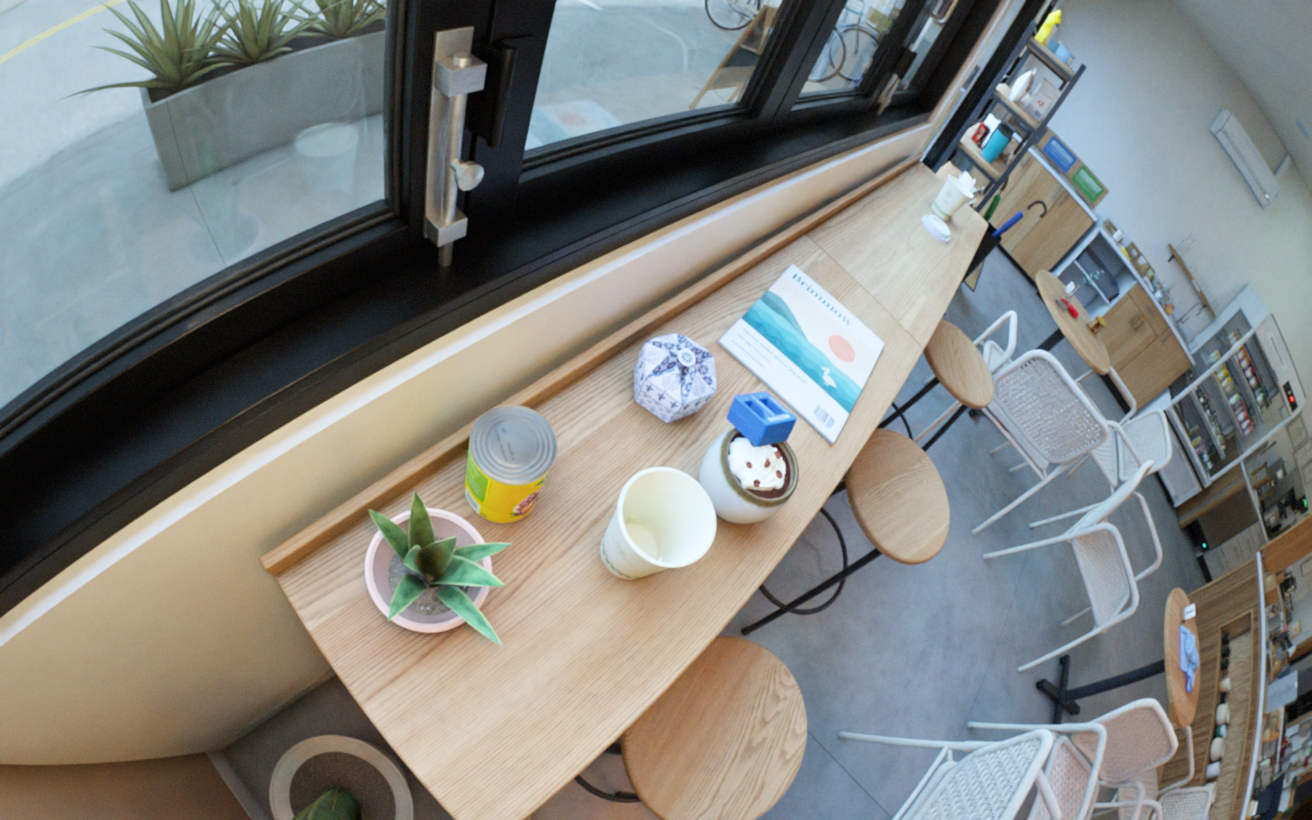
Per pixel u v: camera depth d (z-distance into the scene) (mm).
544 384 579
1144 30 1592
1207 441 2354
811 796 1202
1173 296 2437
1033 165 2908
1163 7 1292
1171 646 865
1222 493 2037
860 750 1298
